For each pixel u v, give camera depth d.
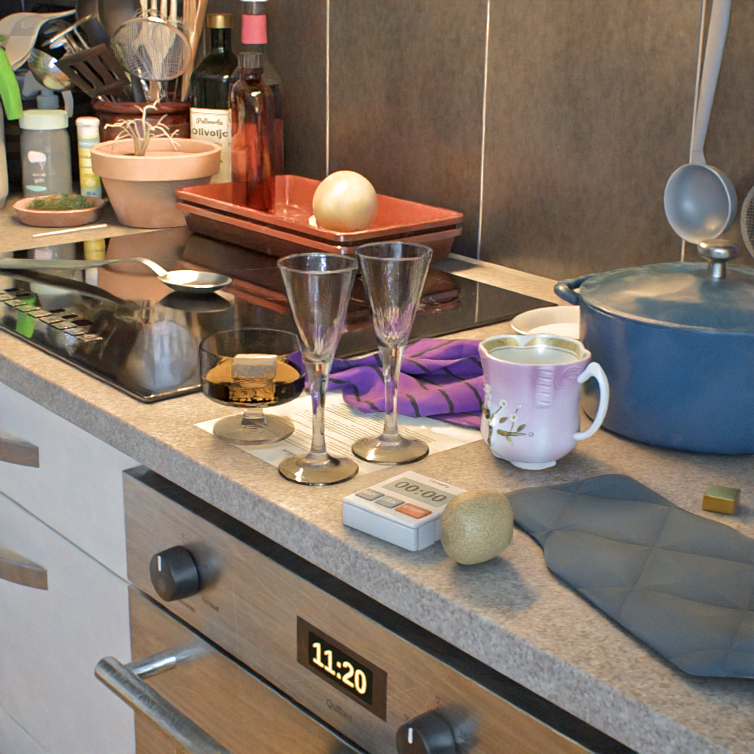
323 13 1.785
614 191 1.457
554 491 0.948
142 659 1.101
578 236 1.510
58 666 1.368
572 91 1.476
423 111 1.669
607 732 0.728
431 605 0.828
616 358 1.056
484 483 0.986
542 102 1.513
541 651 0.758
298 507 0.940
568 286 1.182
